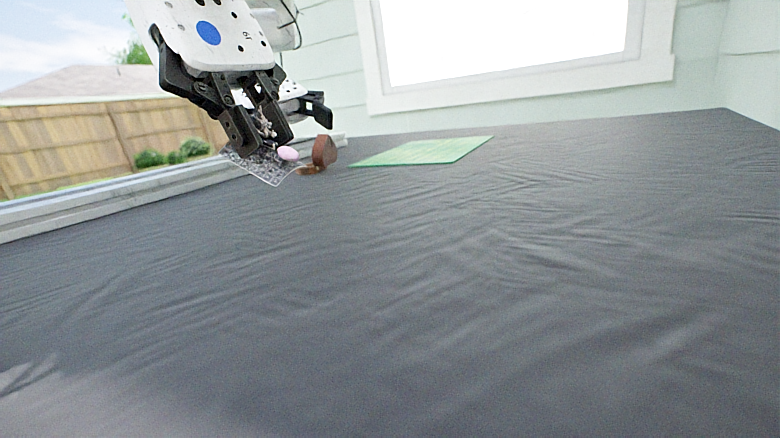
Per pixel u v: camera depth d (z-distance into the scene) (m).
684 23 1.309
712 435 0.125
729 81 1.147
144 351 0.217
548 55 1.568
